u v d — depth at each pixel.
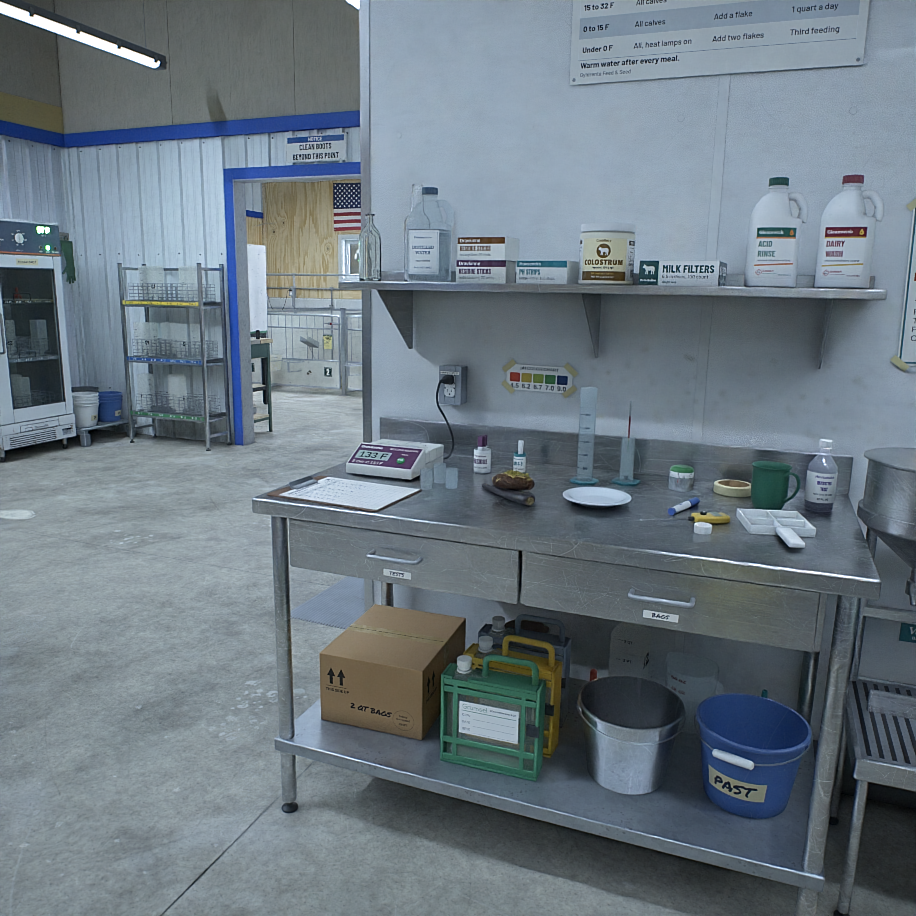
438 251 2.118
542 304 2.242
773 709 1.887
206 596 3.527
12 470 5.825
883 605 2.063
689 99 1.998
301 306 12.259
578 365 2.238
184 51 6.365
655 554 1.545
